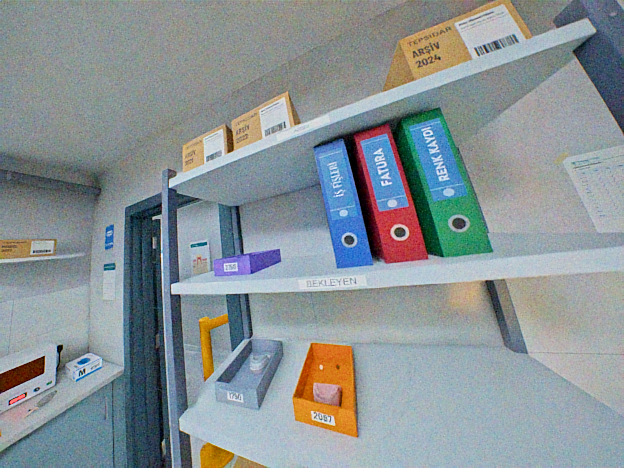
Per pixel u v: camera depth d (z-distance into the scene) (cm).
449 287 46.0
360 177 34.6
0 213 95.1
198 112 98.0
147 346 103.2
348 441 26.6
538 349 37.6
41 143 97.3
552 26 42.7
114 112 87.1
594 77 18.5
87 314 122.7
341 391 35.2
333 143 32.8
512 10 23.7
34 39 52.9
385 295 52.0
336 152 32.3
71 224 124.3
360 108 27.6
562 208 38.8
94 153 115.5
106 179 136.5
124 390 96.6
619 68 16.6
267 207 71.9
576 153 38.7
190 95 86.1
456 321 44.5
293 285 28.5
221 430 31.3
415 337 47.6
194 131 97.1
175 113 95.6
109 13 51.0
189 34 60.7
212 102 92.9
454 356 39.9
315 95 69.4
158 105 88.3
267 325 65.8
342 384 37.7
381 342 50.7
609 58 17.1
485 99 27.5
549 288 38.2
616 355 32.8
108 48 59.9
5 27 48.6
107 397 88.7
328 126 29.9
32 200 108.0
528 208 41.3
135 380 94.2
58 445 70.0
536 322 38.4
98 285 122.0
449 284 46.1
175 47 64.0
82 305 121.2
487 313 42.2
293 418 31.9
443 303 46.1
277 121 37.7
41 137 93.0
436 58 26.8
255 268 40.6
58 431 71.0
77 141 101.6
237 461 44.1
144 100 83.9
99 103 80.5
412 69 28.0
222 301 231.0
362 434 27.3
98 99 78.4
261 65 77.0
